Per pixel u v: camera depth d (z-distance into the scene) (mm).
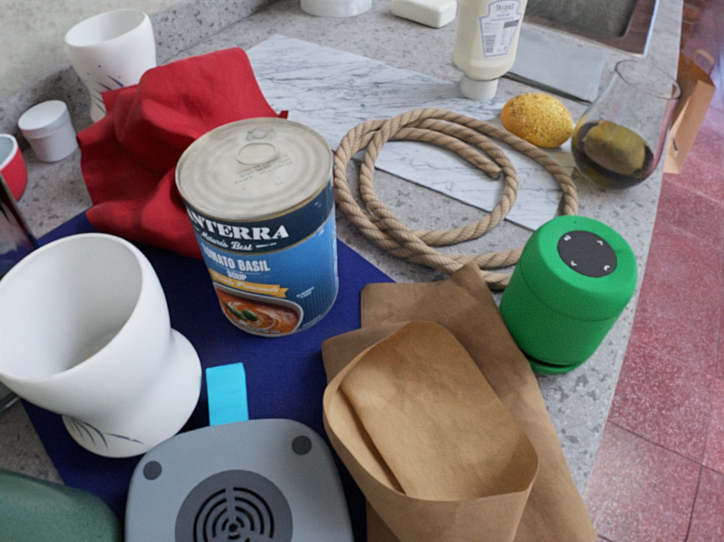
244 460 225
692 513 1026
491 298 300
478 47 462
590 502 1062
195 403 262
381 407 278
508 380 279
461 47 471
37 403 188
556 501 233
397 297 337
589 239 262
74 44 420
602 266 249
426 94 521
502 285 343
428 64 574
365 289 342
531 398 271
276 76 544
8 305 213
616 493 1073
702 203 1776
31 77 447
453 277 311
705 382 1263
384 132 439
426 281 355
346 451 199
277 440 232
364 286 347
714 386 1253
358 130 435
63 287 243
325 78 541
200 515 207
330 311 332
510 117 458
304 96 515
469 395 280
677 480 1083
